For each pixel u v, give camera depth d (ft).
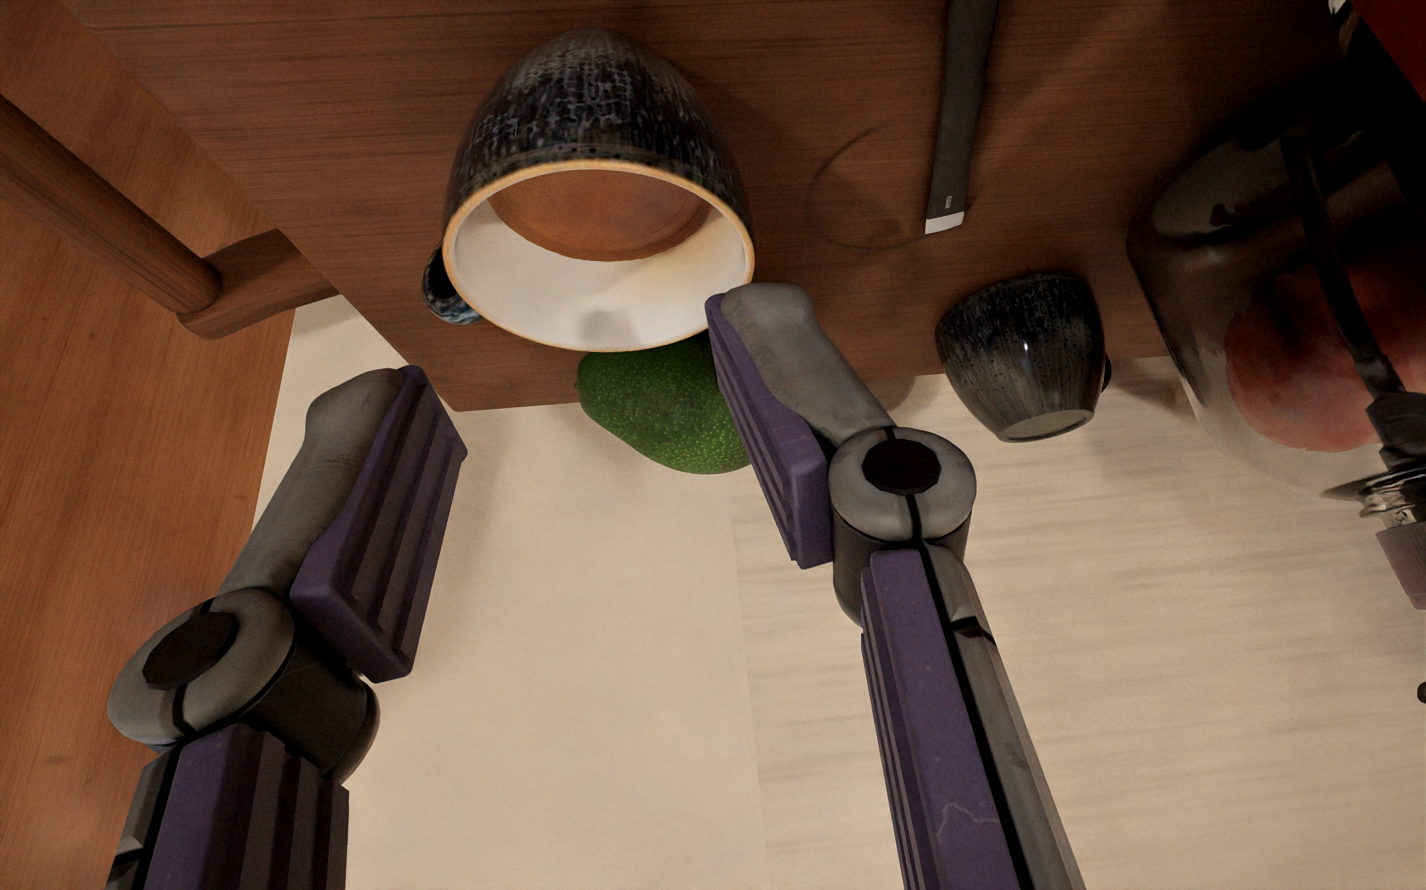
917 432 0.174
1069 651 1.112
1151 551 1.187
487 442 1.240
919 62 0.493
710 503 1.202
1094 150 0.602
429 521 0.230
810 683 1.080
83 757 1.221
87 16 0.401
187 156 1.826
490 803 0.998
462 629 1.101
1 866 1.150
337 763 0.172
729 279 0.477
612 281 0.538
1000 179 0.627
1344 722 1.077
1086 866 0.985
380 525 0.193
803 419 0.190
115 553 1.376
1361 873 0.991
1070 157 0.608
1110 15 0.472
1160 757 1.049
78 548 1.378
